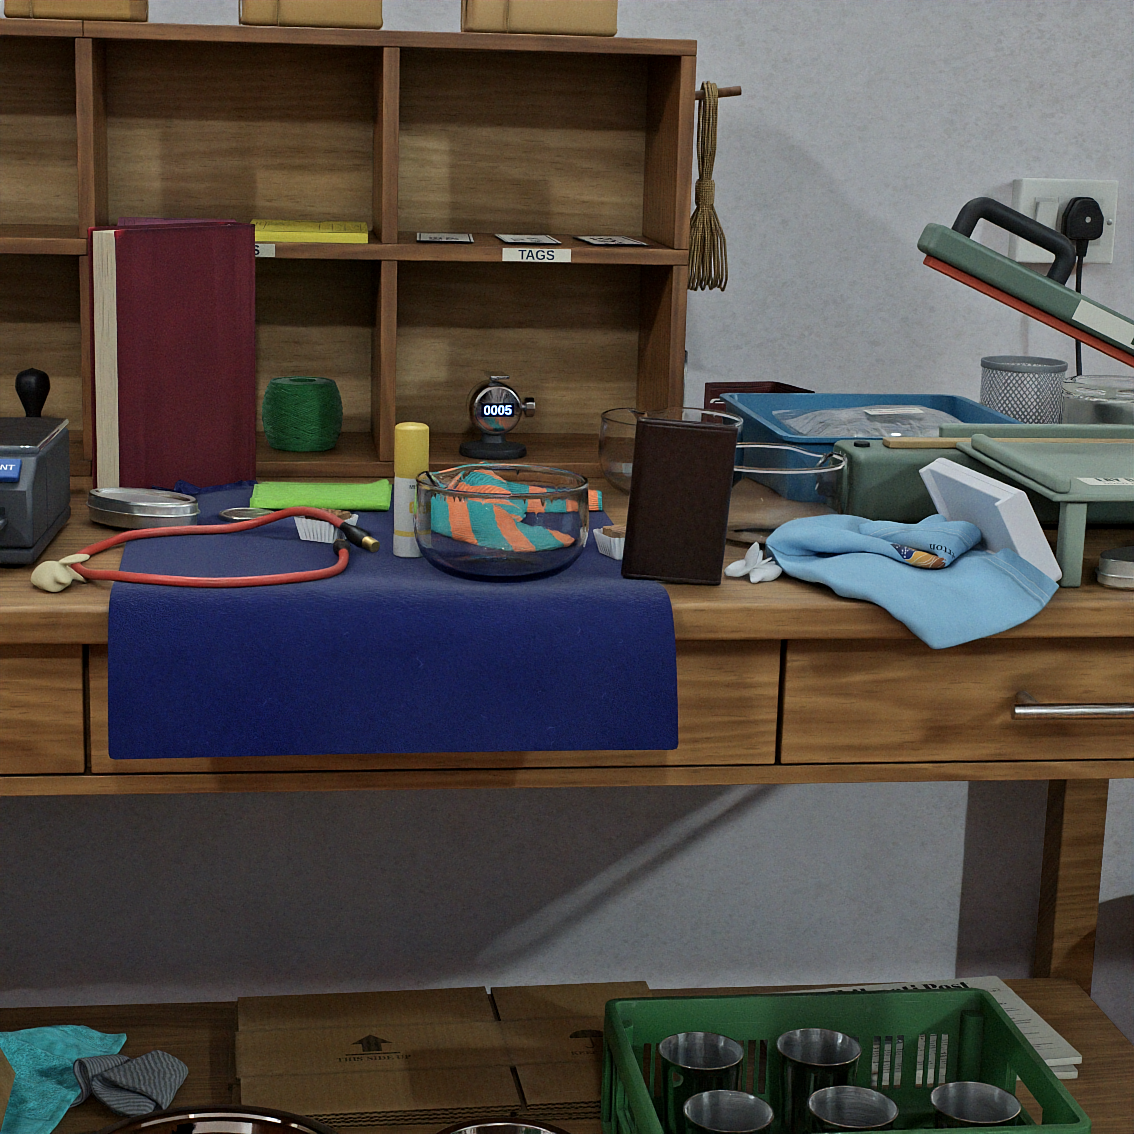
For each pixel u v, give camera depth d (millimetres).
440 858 2351
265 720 1432
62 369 2040
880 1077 2018
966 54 2235
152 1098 1999
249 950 2345
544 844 2363
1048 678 1576
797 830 2399
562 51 1874
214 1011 2232
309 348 2067
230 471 1855
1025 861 2444
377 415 1963
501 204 2061
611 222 2078
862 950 2441
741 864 2399
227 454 1849
